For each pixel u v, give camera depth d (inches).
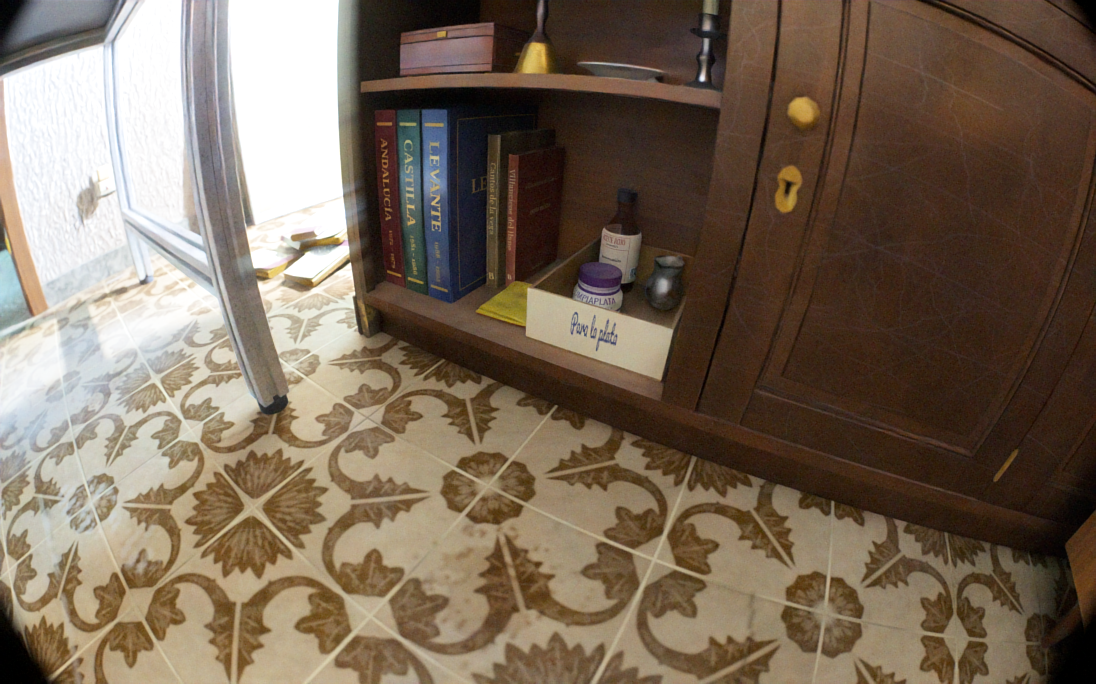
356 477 17.89
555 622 12.97
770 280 14.23
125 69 27.39
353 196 22.76
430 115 20.24
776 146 12.18
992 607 9.83
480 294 26.63
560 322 21.11
